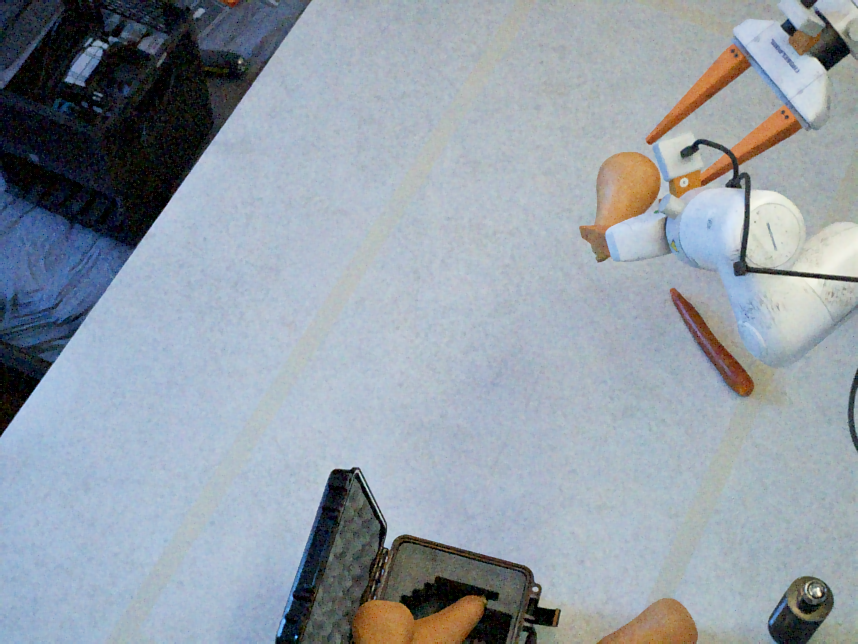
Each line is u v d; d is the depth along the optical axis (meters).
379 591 1.688
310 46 2.138
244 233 1.989
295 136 2.064
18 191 2.399
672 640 1.669
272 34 2.577
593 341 1.916
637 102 2.095
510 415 1.866
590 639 1.731
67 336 2.383
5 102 2.144
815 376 1.895
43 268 2.353
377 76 2.114
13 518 1.797
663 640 1.671
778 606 1.691
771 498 1.816
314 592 1.510
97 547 1.780
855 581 1.767
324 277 1.958
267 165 2.041
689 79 2.115
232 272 1.960
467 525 1.796
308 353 1.905
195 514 1.800
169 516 1.799
